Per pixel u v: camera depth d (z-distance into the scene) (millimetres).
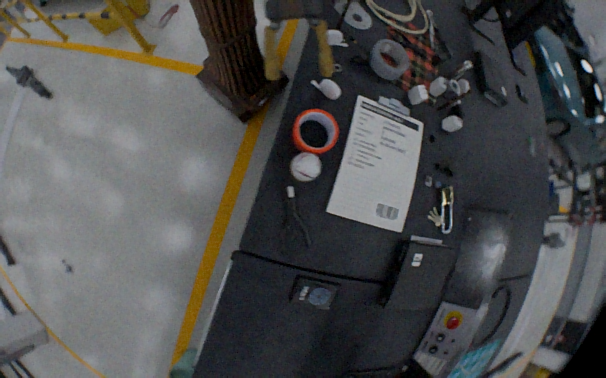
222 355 351
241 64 1167
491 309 307
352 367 325
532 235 358
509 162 451
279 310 390
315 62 539
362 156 473
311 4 286
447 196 425
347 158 473
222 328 376
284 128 496
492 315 296
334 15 583
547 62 976
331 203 449
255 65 1263
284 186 464
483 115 497
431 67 537
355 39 559
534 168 434
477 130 485
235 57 1081
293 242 432
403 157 469
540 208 383
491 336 249
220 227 1368
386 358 323
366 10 593
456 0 647
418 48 543
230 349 357
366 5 599
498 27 627
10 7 1102
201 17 830
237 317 385
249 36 1030
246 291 404
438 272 355
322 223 441
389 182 456
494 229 333
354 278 416
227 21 854
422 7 612
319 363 338
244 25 931
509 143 469
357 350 343
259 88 1381
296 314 386
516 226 386
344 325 370
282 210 451
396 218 433
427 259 368
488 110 502
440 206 436
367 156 473
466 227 410
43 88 1577
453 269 384
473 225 394
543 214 371
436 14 606
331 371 326
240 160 1481
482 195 433
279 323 380
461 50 563
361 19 581
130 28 1388
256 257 430
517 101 513
